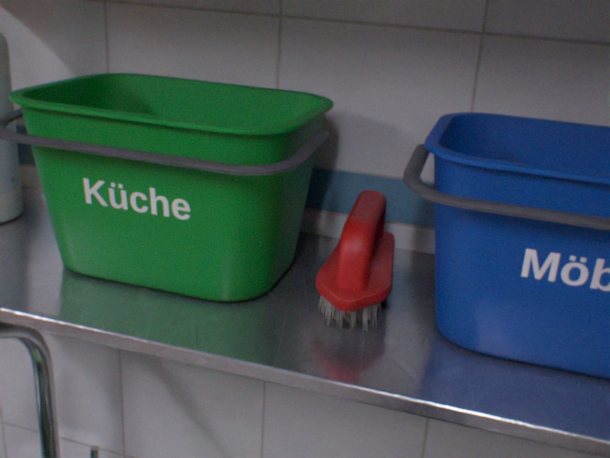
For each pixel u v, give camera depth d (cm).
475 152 61.4
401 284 63.7
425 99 66.8
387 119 68.5
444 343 53.9
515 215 44.2
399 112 68.0
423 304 60.1
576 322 48.6
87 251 59.2
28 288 58.3
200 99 68.1
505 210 44.3
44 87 60.1
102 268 59.6
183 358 51.1
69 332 53.5
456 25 63.9
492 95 64.9
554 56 62.3
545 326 49.5
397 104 67.8
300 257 68.2
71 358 90.9
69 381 92.3
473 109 65.9
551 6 61.1
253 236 54.9
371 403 47.7
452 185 47.7
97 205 56.7
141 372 88.2
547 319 49.2
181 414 88.6
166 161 50.2
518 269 48.2
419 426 78.9
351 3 65.9
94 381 91.1
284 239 59.9
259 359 50.0
